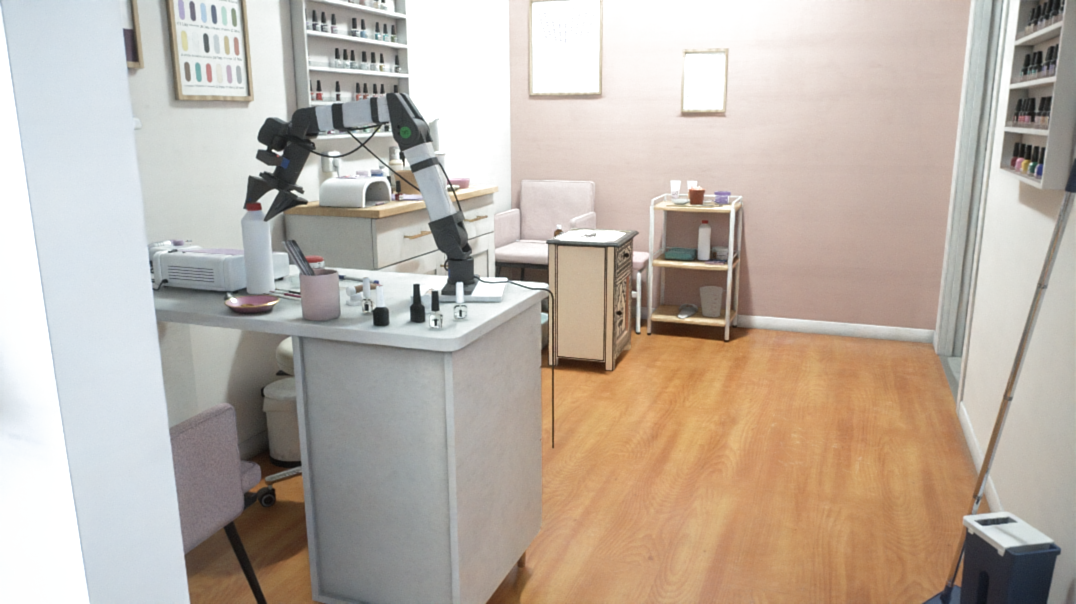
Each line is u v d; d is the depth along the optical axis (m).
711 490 2.583
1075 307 1.767
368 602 1.808
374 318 1.630
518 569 2.138
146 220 2.343
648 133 4.512
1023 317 2.252
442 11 3.907
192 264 1.936
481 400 1.728
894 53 3.998
